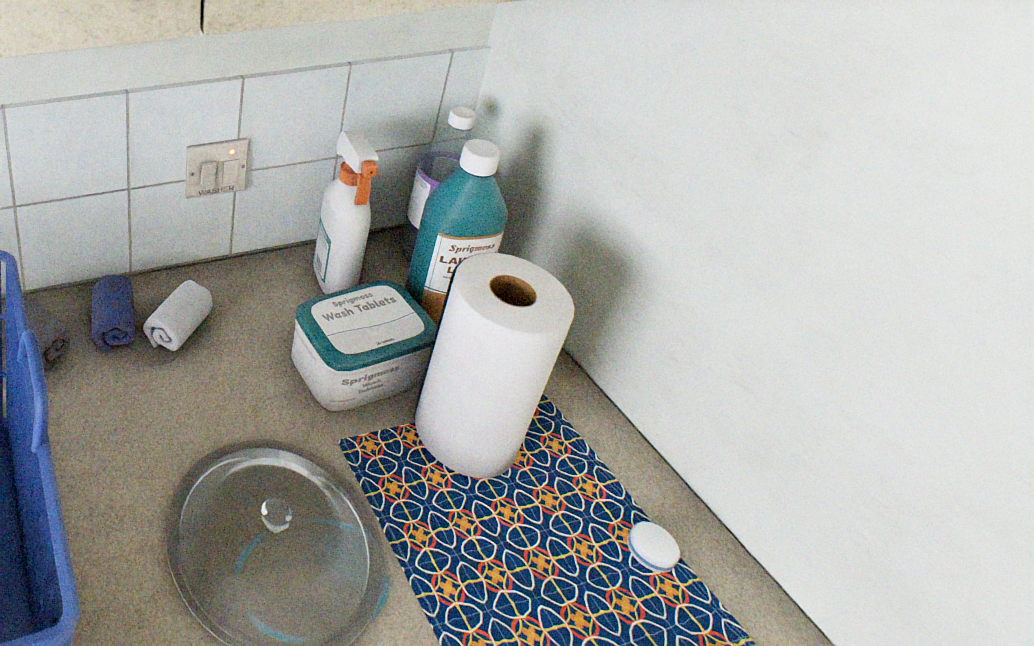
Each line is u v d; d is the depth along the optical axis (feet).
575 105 2.920
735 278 2.358
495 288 2.498
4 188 3.094
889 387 1.973
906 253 1.900
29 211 3.184
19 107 2.921
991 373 1.761
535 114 3.141
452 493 2.581
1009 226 1.698
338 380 2.771
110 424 2.816
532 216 3.234
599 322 2.933
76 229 3.296
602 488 2.596
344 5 1.832
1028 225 1.666
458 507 2.538
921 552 1.947
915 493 1.944
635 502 2.553
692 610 2.263
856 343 2.039
